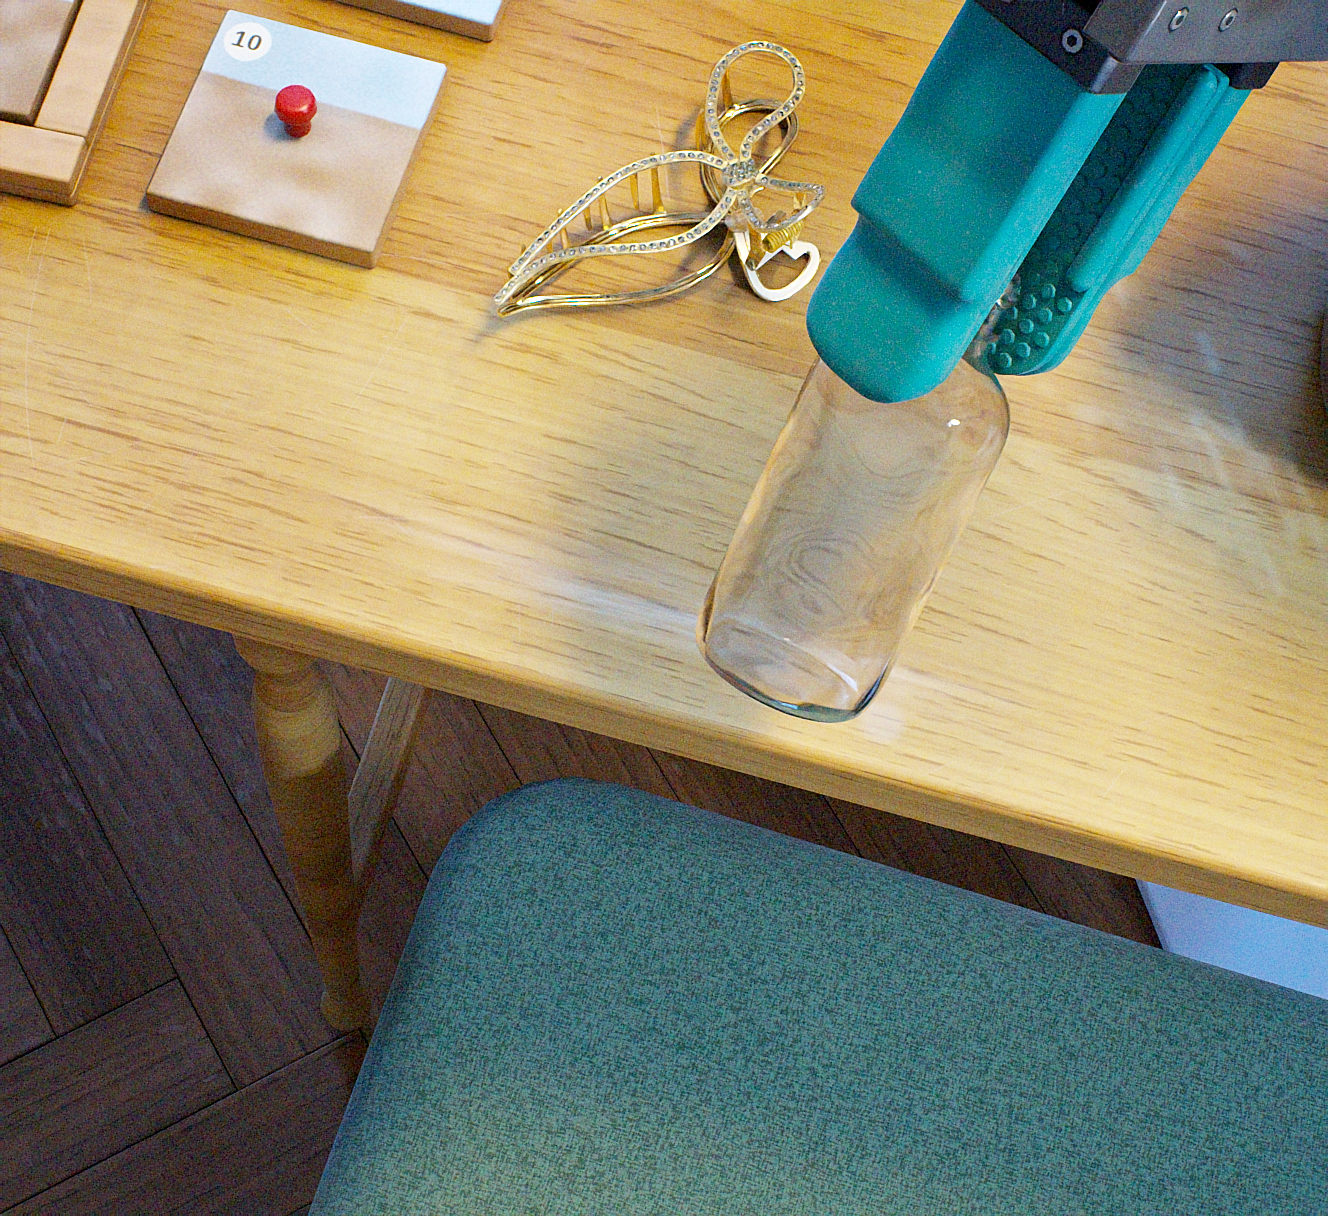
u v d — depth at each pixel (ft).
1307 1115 2.893
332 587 2.060
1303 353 2.198
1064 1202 2.828
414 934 2.970
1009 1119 2.868
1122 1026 2.928
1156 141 1.594
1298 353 2.198
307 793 3.366
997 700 2.051
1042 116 1.468
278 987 4.450
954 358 1.568
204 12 2.282
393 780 4.042
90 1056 4.381
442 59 2.274
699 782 4.647
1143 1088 2.895
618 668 2.045
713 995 2.911
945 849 4.620
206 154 2.186
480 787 4.621
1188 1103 2.890
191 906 4.501
